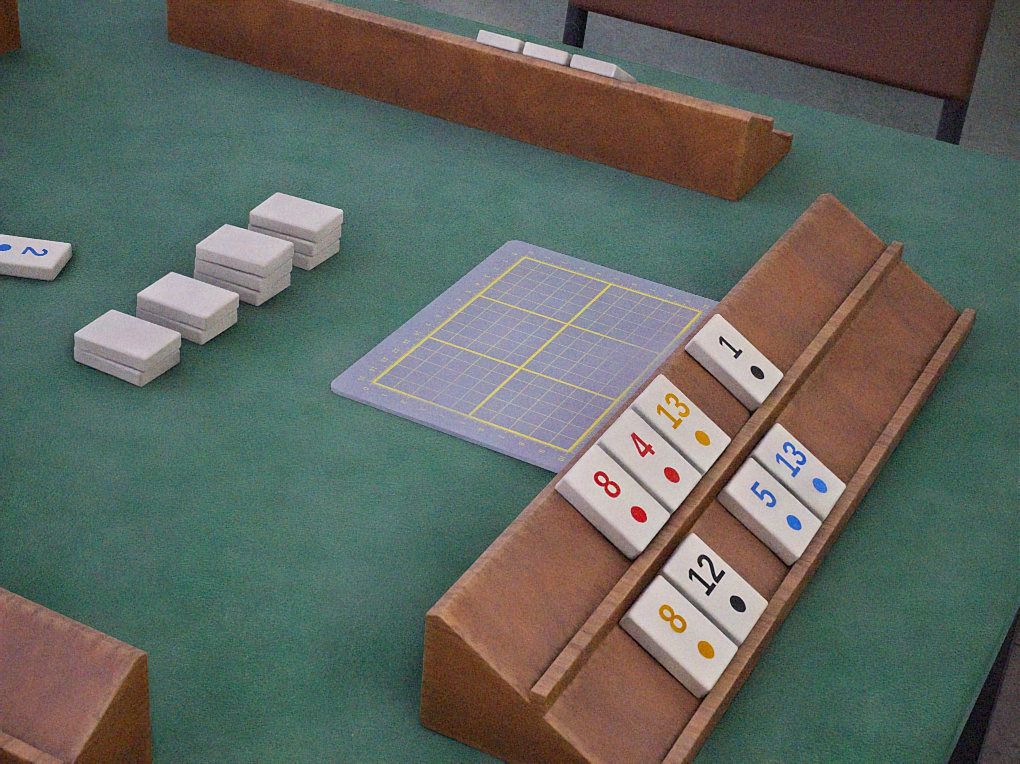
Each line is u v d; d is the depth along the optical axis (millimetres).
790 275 827
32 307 842
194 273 869
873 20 1550
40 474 727
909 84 1555
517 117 1042
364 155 1016
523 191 990
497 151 1034
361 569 688
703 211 984
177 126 1032
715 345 747
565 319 864
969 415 818
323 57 1090
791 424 756
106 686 555
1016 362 864
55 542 689
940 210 1008
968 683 656
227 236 867
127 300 854
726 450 713
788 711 635
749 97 1133
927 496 759
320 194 968
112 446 748
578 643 604
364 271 896
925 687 652
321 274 890
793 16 1582
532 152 1036
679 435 698
